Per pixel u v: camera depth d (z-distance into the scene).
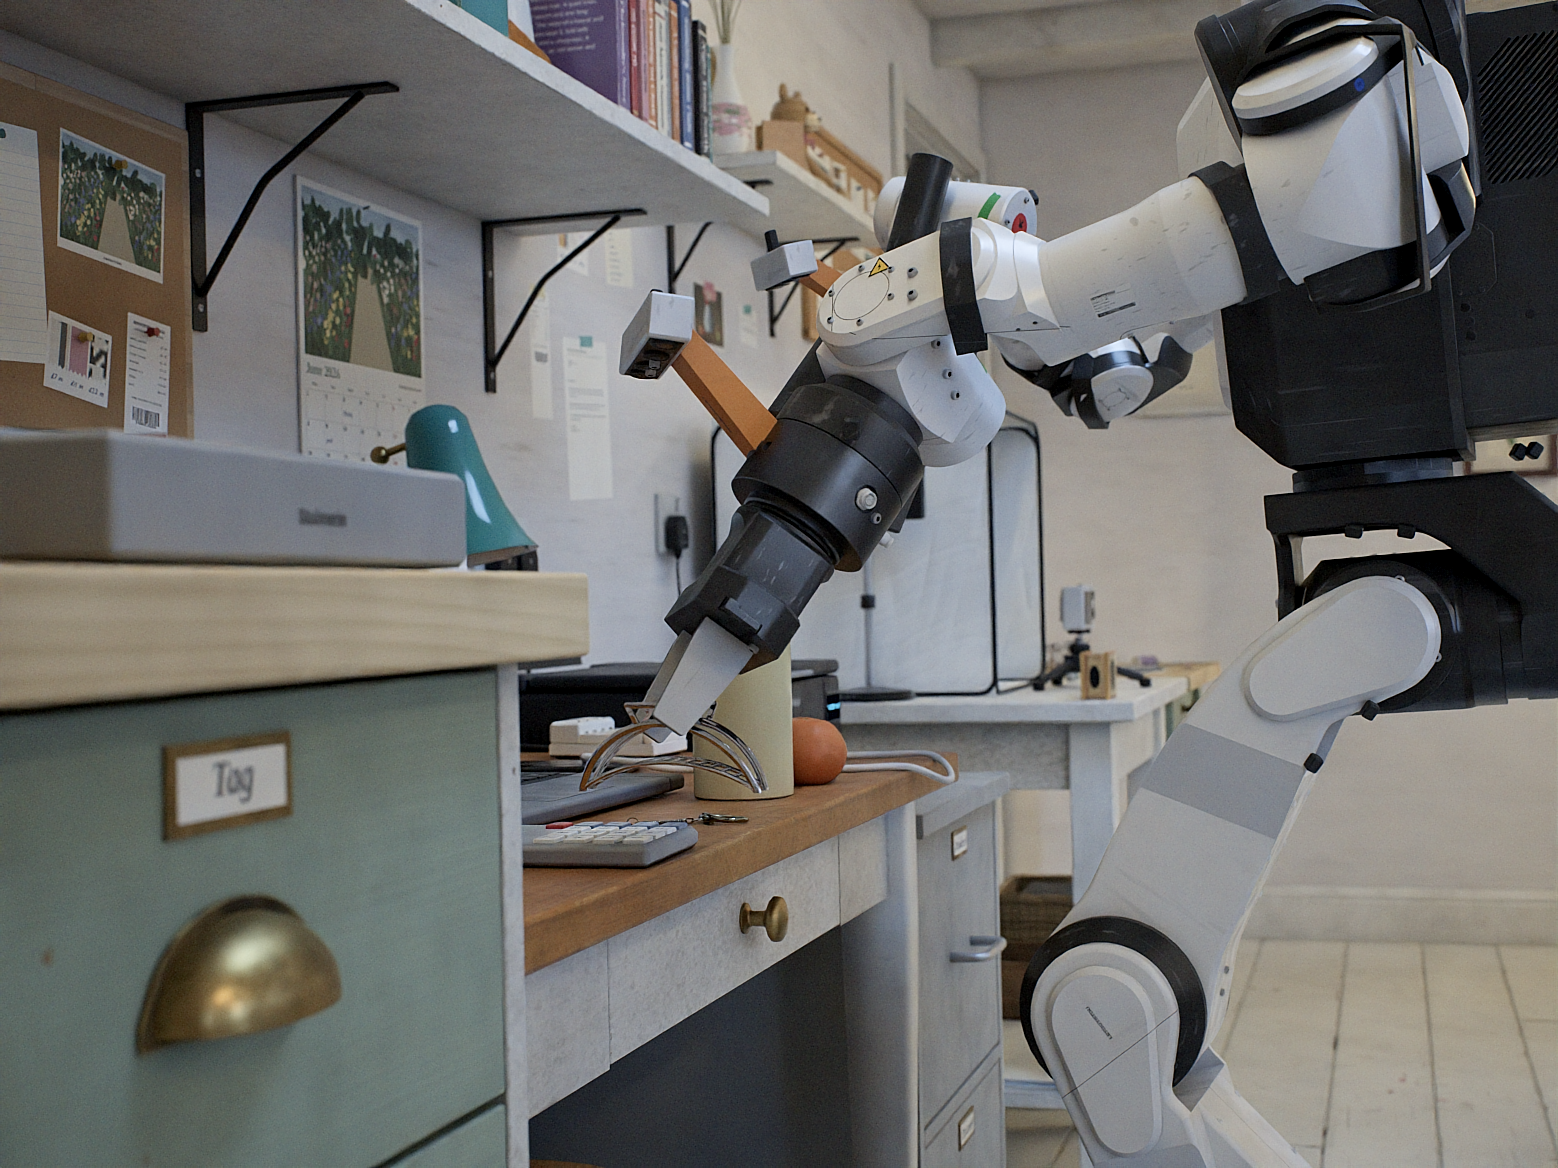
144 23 1.517
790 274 1.520
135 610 0.547
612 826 1.166
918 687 2.880
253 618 0.603
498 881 0.832
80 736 0.570
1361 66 1.015
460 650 0.737
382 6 1.489
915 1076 1.822
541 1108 1.055
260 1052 0.655
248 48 1.591
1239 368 1.460
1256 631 5.056
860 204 3.994
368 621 0.671
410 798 0.759
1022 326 1.078
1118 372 1.748
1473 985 4.373
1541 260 1.370
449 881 0.789
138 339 1.657
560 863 1.102
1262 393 1.441
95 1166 0.571
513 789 0.848
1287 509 1.465
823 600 2.927
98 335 1.605
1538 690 1.435
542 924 0.946
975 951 2.161
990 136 5.261
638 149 1.979
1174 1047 1.470
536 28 2.074
